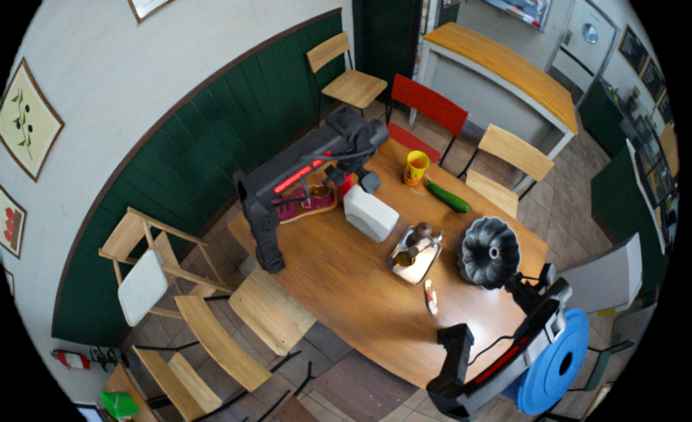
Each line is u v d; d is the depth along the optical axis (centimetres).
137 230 83.4
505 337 24.4
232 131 130.9
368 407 59.4
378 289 63.9
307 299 64.1
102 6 24.7
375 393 63.4
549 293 25.4
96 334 64.4
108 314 80.9
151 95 74.1
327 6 125.6
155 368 44.9
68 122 37.1
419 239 60.2
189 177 119.5
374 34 151.7
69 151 42.2
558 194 140.7
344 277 67.0
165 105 83.9
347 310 61.4
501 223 60.4
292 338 80.4
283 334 81.5
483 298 56.6
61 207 42.3
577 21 100.4
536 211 137.7
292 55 132.6
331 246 72.6
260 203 34.0
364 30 154.3
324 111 200.9
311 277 67.8
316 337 115.7
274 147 174.4
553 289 25.1
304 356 109.0
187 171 116.1
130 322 54.9
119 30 40.7
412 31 128.2
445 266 64.8
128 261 84.8
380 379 67.2
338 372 70.8
